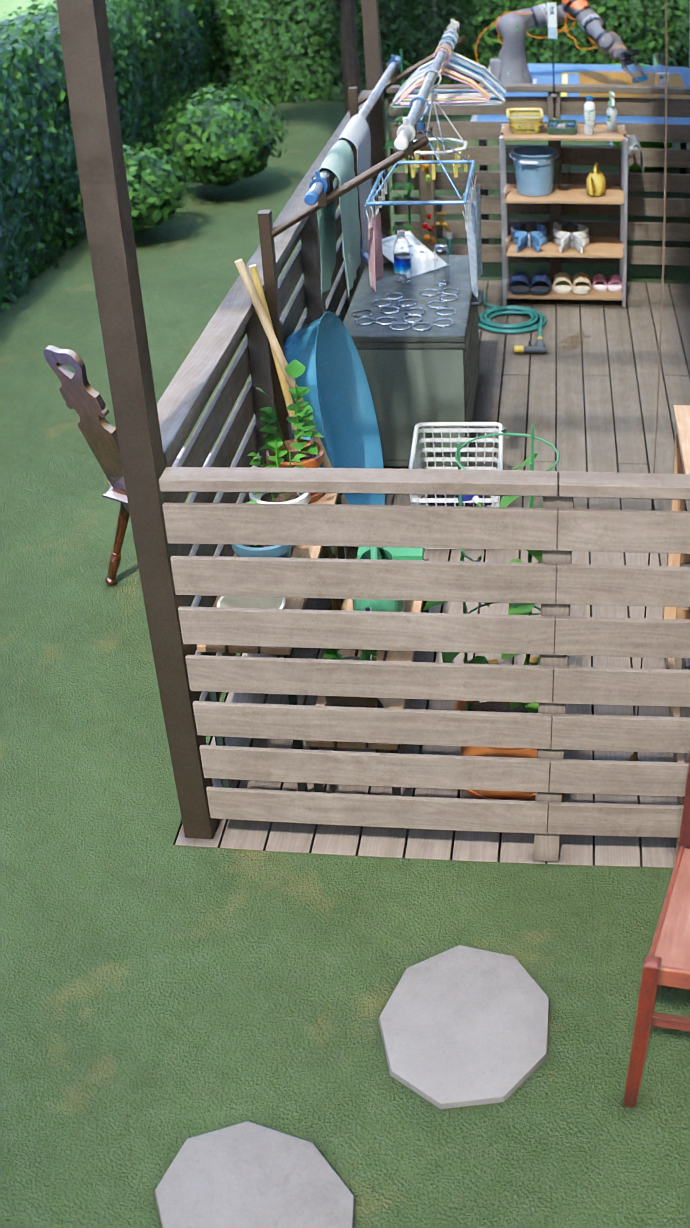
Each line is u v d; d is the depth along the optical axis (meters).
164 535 2.976
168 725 3.275
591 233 6.745
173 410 3.158
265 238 3.837
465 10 10.846
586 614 4.239
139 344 2.743
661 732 3.022
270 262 3.876
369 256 4.024
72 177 8.078
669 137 6.395
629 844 3.337
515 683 3.008
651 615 4.209
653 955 2.446
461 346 4.851
